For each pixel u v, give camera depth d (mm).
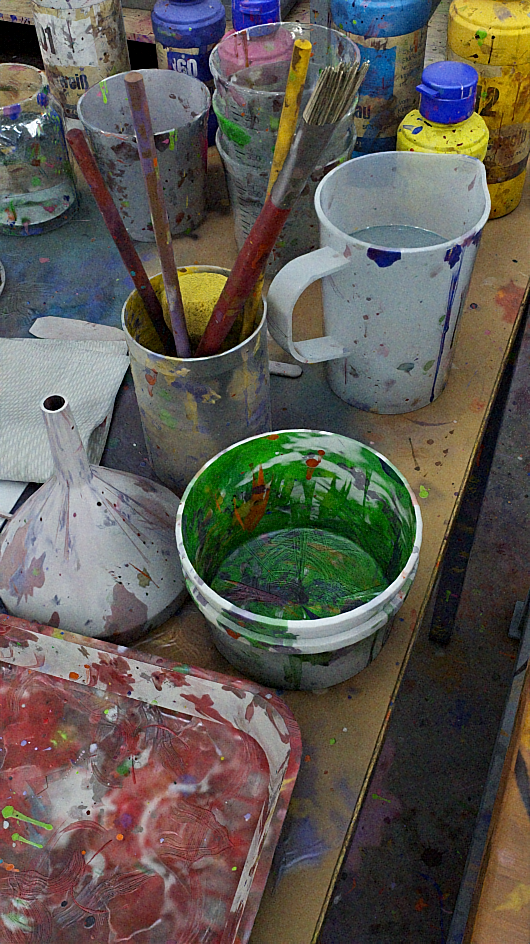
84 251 687
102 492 449
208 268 496
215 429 489
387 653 463
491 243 675
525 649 1072
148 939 380
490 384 582
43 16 691
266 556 500
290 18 2100
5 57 2475
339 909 1076
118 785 423
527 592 1342
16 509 531
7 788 424
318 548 502
